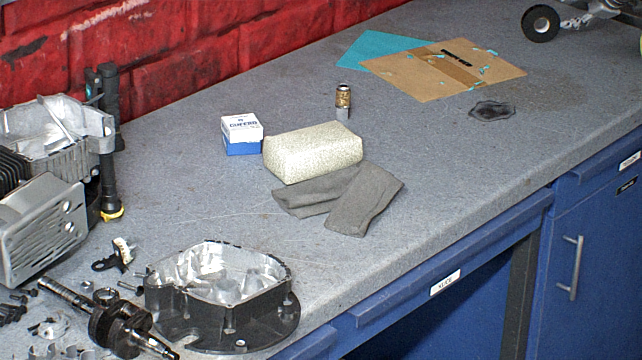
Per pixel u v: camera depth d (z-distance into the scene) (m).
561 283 3.046
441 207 2.652
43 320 2.304
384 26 3.360
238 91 3.038
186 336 2.281
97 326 2.202
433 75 3.130
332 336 2.403
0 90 2.657
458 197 2.686
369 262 2.485
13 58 2.656
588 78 3.154
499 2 3.511
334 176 2.700
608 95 3.084
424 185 2.720
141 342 2.183
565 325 3.155
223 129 2.820
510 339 3.069
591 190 3.036
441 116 2.971
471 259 2.743
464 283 3.160
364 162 2.696
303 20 3.255
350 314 2.488
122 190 2.670
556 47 3.293
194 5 2.980
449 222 2.614
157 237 2.533
